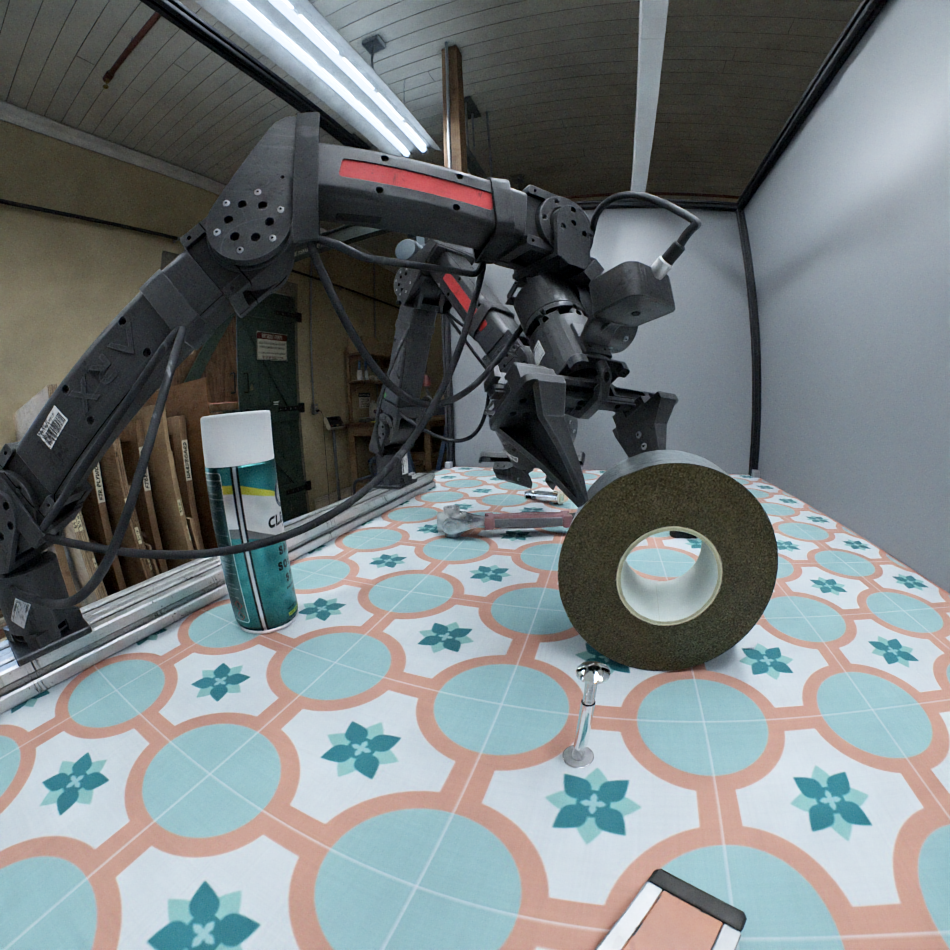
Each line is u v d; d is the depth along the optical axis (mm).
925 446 254
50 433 161
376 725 200
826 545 381
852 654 185
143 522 1556
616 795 140
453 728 198
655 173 2552
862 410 385
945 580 209
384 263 239
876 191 250
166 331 189
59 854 68
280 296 3340
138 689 193
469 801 146
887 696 136
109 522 1203
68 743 126
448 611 338
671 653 225
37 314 1303
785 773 121
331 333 4146
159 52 897
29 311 1250
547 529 551
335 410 4329
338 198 222
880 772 94
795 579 316
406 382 655
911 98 146
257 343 3126
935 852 50
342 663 260
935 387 231
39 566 173
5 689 131
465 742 187
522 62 1451
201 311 198
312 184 189
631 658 236
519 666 255
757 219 639
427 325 630
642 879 93
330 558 465
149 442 164
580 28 1138
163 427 1289
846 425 431
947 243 173
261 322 3163
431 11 1062
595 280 236
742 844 94
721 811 114
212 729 176
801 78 1032
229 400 2925
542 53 1362
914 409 270
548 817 134
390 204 236
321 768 163
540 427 263
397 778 161
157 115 1317
